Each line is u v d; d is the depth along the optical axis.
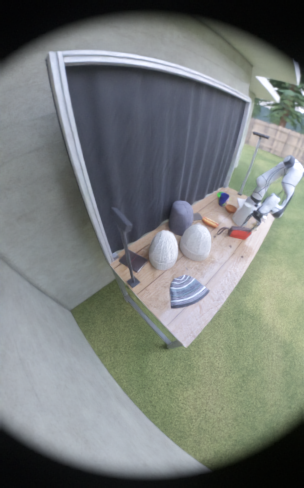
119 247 1.032
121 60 0.307
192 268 0.939
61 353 0.689
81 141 0.475
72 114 0.355
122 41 0.403
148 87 0.476
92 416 0.431
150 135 0.654
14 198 0.608
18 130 0.446
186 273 0.916
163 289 0.850
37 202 0.714
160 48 0.518
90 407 0.483
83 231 1.067
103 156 0.574
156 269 0.942
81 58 0.244
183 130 0.759
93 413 0.457
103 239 0.812
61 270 1.117
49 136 0.561
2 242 0.667
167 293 0.833
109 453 0.273
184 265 0.956
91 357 1.055
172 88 0.536
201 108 0.730
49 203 0.770
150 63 0.366
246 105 0.961
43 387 0.362
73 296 1.409
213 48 0.647
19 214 0.671
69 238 1.012
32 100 0.402
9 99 0.334
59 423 0.270
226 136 1.096
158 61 0.367
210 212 1.332
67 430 0.265
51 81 0.261
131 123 0.548
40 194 0.702
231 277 0.882
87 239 1.139
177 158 0.883
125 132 0.564
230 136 1.145
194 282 0.858
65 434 0.243
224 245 1.061
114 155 0.604
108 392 0.772
